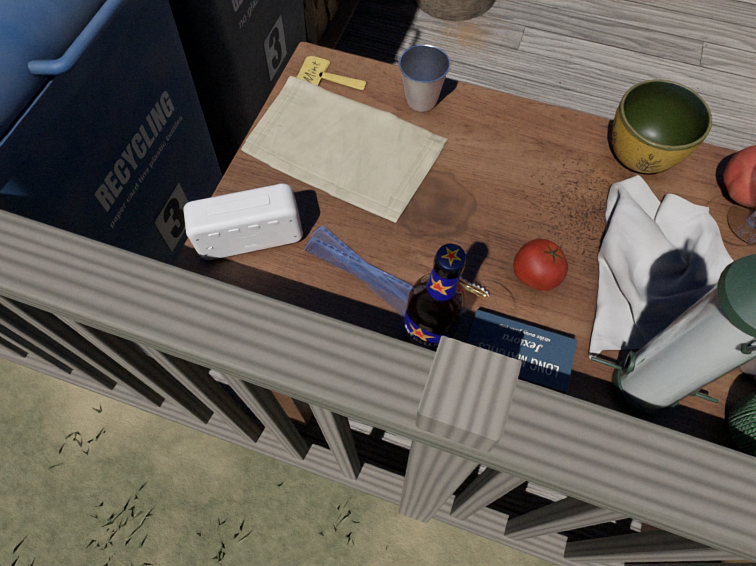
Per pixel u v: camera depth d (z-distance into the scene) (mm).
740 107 1969
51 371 1444
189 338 596
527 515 1093
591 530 1402
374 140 843
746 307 448
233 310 609
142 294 618
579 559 1177
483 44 2104
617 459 541
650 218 743
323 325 601
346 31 2142
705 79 2024
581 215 790
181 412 1398
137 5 849
